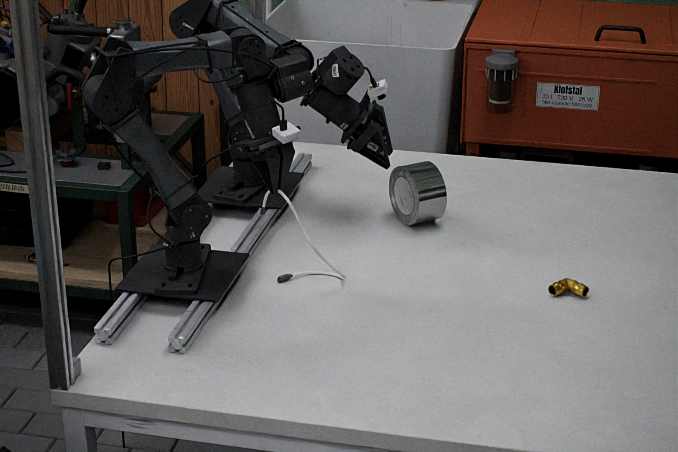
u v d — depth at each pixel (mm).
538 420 1874
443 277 2310
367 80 3310
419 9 3689
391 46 3252
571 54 3176
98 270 3564
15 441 3114
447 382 1973
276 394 1940
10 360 3477
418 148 3368
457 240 2458
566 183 2728
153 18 4146
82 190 3397
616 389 1953
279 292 2255
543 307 2203
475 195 2666
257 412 1894
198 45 2067
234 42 2109
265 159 2163
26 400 3288
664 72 3146
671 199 2648
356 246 2433
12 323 3672
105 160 3579
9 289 3583
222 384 1967
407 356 2047
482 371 2004
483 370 2007
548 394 1940
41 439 3123
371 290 2262
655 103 3183
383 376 1990
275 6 3910
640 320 2159
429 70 3259
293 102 3386
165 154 2125
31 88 1746
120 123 2064
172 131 3801
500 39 3205
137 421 1952
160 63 2037
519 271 2333
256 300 2226
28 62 1731
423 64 3255
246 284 2284
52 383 1947
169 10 4122
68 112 3795
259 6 2817
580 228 2511
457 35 3692
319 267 2348
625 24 3346
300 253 2404
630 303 2216
